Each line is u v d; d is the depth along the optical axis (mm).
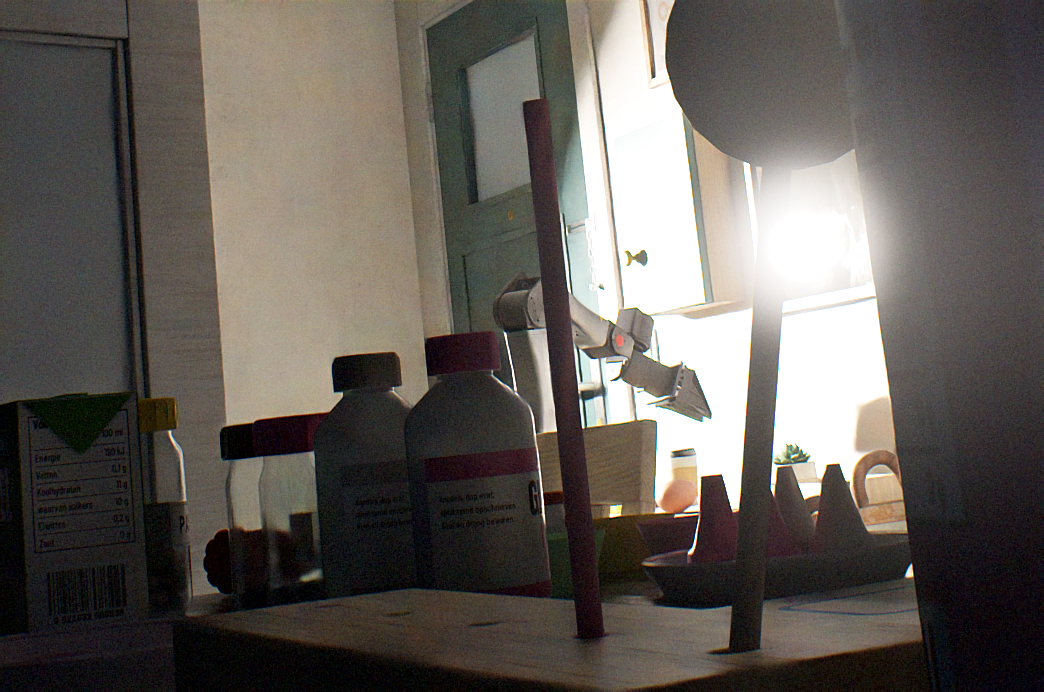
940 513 143
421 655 279
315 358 5145
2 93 1731
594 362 4350
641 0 4126
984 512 138
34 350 1695
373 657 288
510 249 4774
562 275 292
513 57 4812
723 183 3818
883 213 152
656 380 3547
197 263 1819
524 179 4752
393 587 600
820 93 243
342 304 5214
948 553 142
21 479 596
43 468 600
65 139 1767
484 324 4917
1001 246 137
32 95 1753
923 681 235
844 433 3471
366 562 602
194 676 376
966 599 139
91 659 457
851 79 157
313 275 5199
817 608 515
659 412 4090
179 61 1858
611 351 3480
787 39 242
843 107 245
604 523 776
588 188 4357
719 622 282
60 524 599
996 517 137
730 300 3760
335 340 5181
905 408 149
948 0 142
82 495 604
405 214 5354
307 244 5214
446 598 377
